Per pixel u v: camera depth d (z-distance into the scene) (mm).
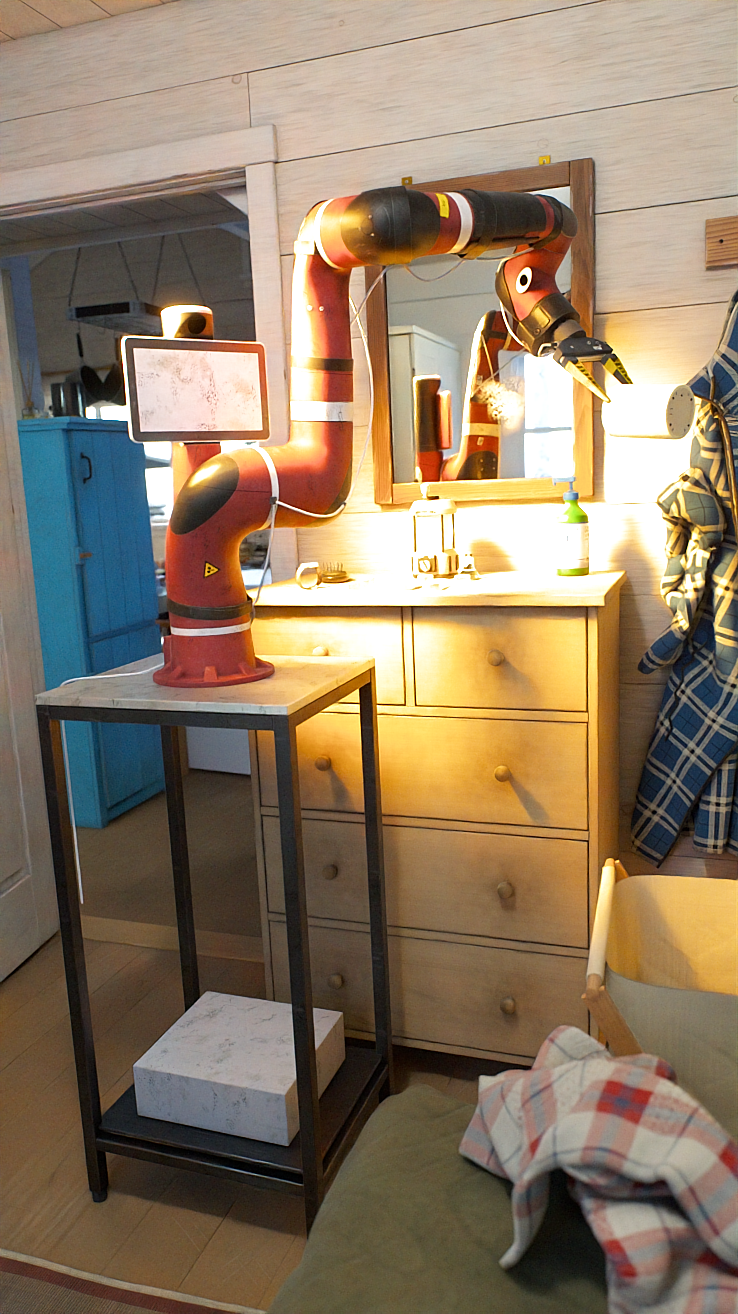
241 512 1560
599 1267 926
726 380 1864
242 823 3738
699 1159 816
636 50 1951
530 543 2206
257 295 2292
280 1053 1784
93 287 8661
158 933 2838
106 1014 2424
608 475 2121
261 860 2104
